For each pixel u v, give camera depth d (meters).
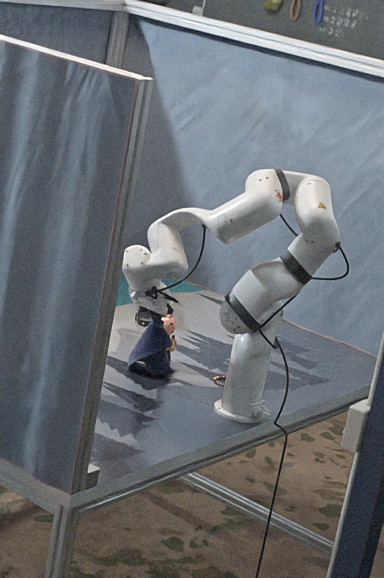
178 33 3.960
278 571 4.030
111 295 2.388
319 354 3.594
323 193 2.811
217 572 3.953
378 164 3.583
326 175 3.696
